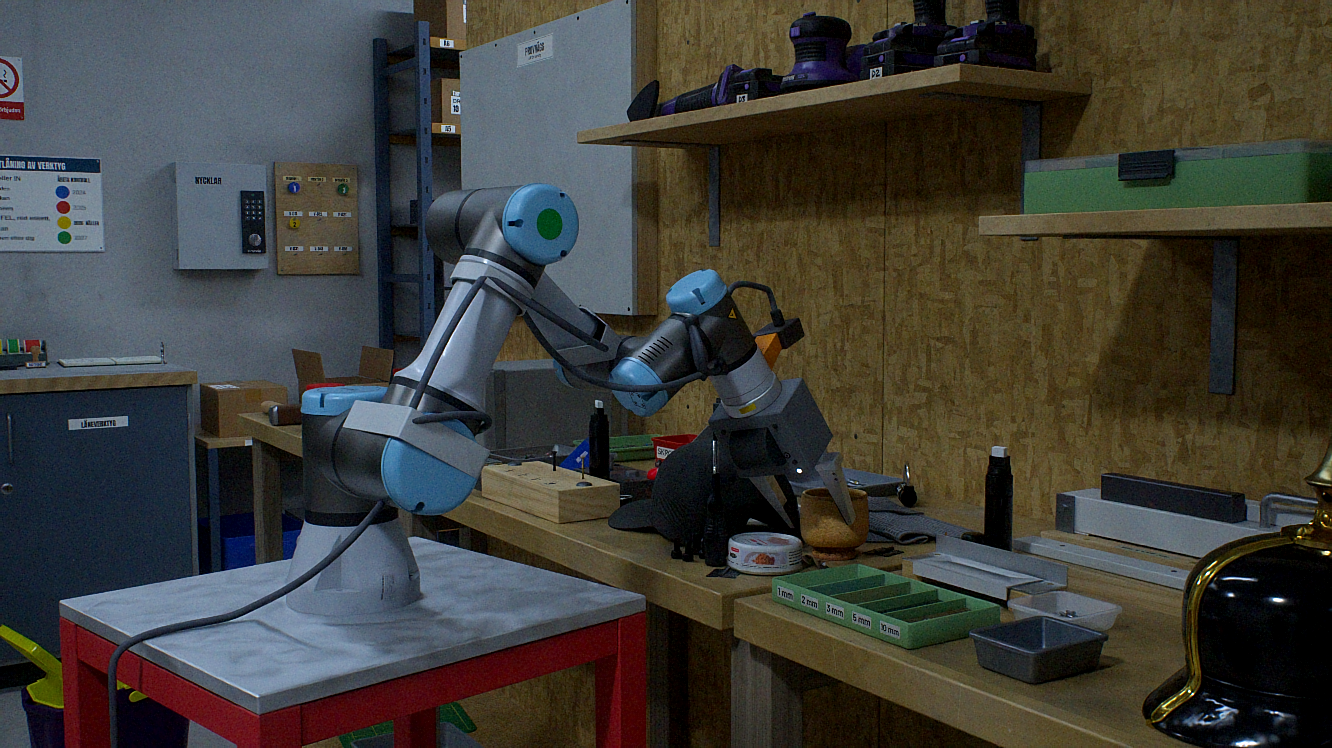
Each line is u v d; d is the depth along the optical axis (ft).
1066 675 3.508
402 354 16.148
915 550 5.047
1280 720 2.934
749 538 4.826
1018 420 5.734
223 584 4.353
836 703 6.897
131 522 12.566
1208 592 3.076
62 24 13.827
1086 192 4.279
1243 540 3.207
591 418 6.086
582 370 4.517
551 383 7.779
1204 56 4.876
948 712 3.501
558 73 8.766
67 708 4.159
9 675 12.282
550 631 3.912
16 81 13.619
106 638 3.896
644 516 5.412
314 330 15.528
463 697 3.701
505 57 9.434
